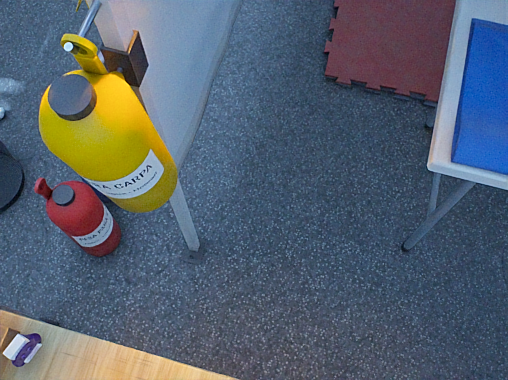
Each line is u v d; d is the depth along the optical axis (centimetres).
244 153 180.2
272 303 162.8
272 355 157.4
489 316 161.8
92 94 63.2
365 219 172.3
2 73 190.7
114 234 161.5
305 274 165.9
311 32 197.7
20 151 179.9
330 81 190.3
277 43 195.8
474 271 166.6
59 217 137.2
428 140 182.4
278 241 169.6
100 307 161.9
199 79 139.4
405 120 185.1
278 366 156.4
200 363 156.5
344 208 173.6
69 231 142.9
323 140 182.1
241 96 187.9
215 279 165.2
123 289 163.9
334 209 173.5
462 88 103.8
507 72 104.6
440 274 166.2
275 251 168.4
